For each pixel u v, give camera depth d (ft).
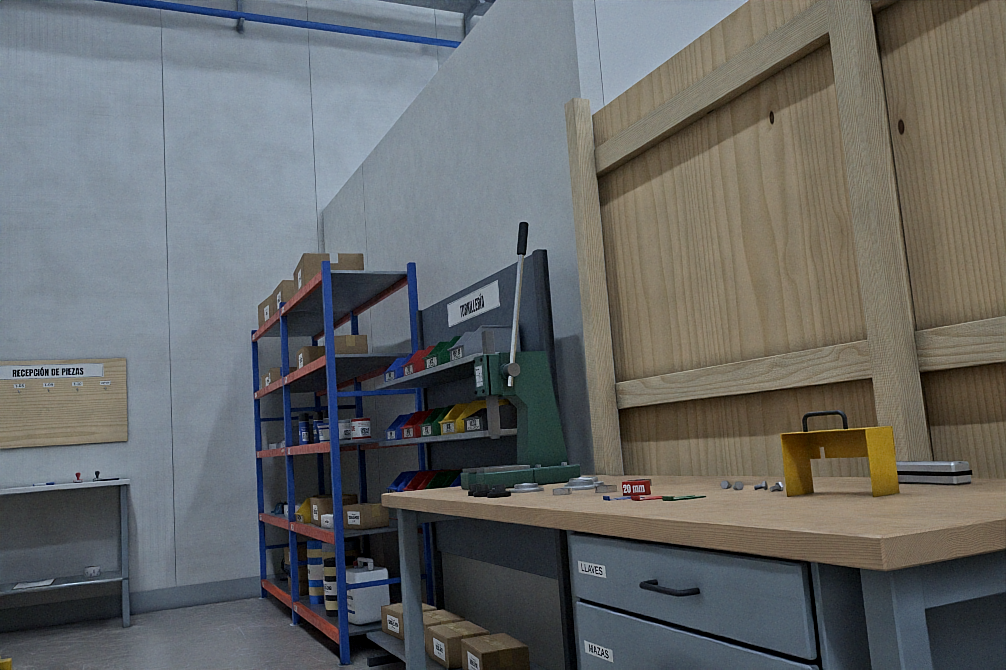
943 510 3.868
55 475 19.852
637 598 4.744
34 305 20.162
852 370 6.800
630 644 4.815
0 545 19.216
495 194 13.054
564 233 11.117
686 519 4.311
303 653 14.832
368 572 14.648
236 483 21.457
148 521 20.518
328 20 24.191
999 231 5.828
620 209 10.098
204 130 22.347
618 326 10.178
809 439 5.339
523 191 12.182
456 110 14.435
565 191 11.075
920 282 6.399
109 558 20.069
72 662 15.475
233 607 20.034
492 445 12.123
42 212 20.508
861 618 3.659
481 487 7.316
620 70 10.986
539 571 10.859
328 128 23.746
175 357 21.281
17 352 19.883
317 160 23.488
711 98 8.319
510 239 12.598
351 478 21.059
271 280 22.519
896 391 6.144
